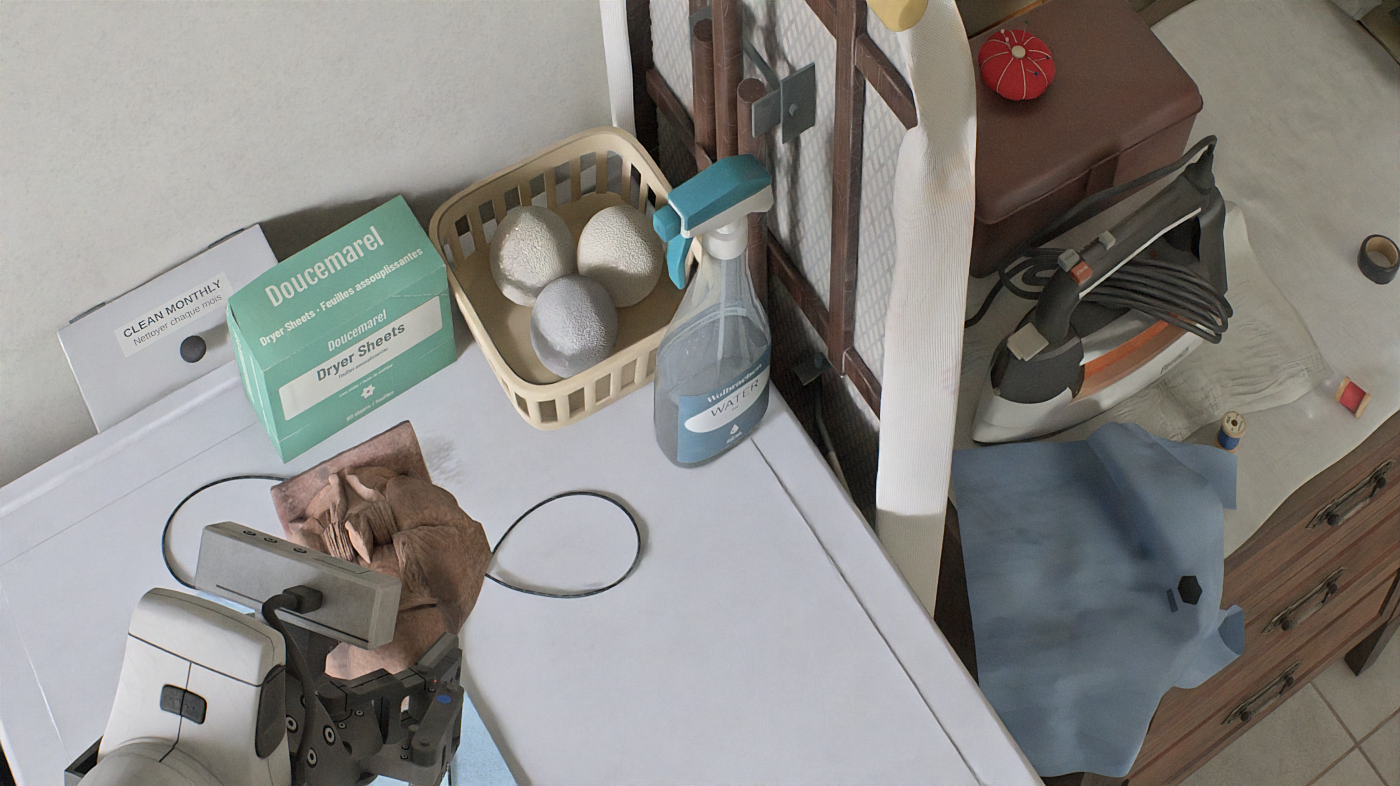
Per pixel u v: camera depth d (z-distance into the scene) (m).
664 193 1.636
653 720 1.456
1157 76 1.966
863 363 1.581
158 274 1.691
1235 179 2.040
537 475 1.568
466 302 1.567
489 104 1.808
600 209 1.707
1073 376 1.819
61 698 1.448
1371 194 2.036
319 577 0.815
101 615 1.487
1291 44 2.152
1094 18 2.007
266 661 0.743
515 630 1.493
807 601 1.513
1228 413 1.839
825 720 1.459
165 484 1.553
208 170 1.648
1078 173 1.916
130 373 1.627
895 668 1.484
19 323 1.625
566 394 1.532
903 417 1.471
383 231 1.552
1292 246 1.994
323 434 1.573
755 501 1.560
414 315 1.551
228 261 1.693
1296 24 2.168
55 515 1.535
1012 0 2.136
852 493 1.740
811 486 1.570
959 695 1.474
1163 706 2.060
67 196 1.569
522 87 1.820
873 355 1.564
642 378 1.597
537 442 1.584
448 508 1.054
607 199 1.706
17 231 1.559
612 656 1.484
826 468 1.580
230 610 0.756
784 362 1.765
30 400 1.691
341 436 1.582
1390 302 1.960
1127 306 1.821
